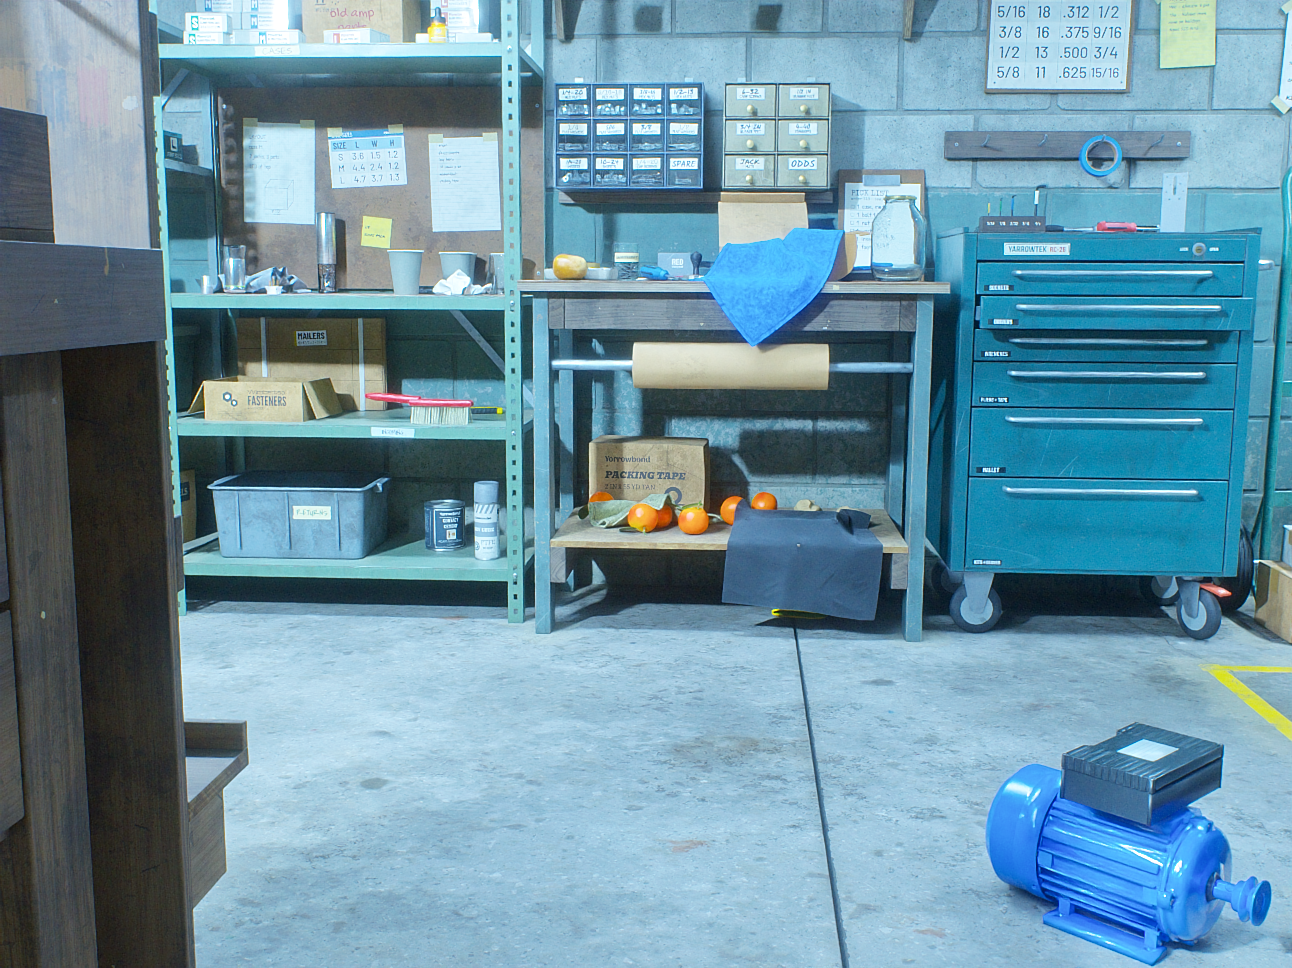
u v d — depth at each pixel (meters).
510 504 3.371
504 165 3.247
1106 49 3.548
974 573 3.308
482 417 3.573
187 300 3.350
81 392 1.077
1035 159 3.614
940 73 3.596
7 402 0.944
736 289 3.106
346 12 3.481
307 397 3.455
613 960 1.721
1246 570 3.468
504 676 2.957
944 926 1.817
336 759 2.438
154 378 1.071
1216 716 2.708
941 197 3.644
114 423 1.079
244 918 1.829
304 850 2.048
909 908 1.869
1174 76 3.558
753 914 1.849
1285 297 3.340
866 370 3.184
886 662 3.082
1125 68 3.552
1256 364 3.655
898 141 3.629
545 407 3.228
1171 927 1.715
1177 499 3.210
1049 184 3.621
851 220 3.631
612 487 3.588
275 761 2.427
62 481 1.022
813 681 2.932
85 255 0.930
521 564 3.392
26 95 1.044
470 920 1.827
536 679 2.935
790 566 3.237
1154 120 3.578
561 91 3.497
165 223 3.322
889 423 3.680
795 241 3.171
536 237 3.712
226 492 3.476
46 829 1.007
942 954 1.741
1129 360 3.169
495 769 2.393
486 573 3.405
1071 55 3.556
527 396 3.789
